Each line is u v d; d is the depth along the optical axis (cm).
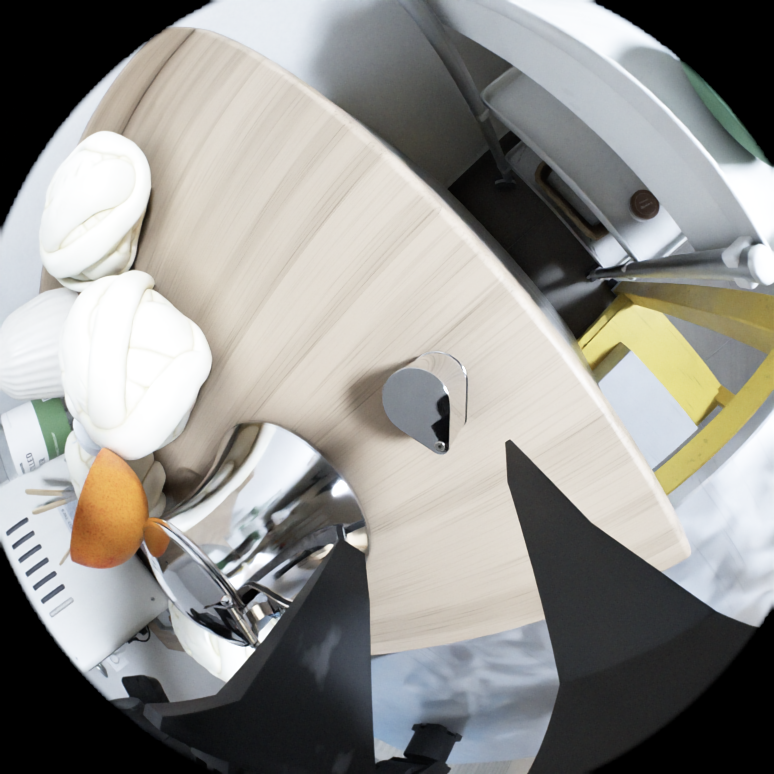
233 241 17.7
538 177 64.8
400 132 53.1
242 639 13.9
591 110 19.8
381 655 31.3
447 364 13.9
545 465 14.7
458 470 16.4
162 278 21.1
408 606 20.9
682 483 16.8
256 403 20.4
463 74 31.3
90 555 11.7
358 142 13.5
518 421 14.6
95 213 14.7
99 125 16.1
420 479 17.4
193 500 16.2
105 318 14.1
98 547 12.0
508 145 81.6
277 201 15.9
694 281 72.8
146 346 15.9
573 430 13.8
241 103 14.9
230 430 21.6
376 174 13.7
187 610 13.5
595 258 67.7
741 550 14.4
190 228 18.8
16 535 23.3
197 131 16.5
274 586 15.3
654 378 58.2
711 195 13.7
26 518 27.3
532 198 84.2
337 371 17.4
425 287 14.5
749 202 12.2
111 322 14.2
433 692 30.3
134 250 20.4
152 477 25.3
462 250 13.4
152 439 16.7
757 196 11.6
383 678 32.8
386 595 21.3
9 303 21.1
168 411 16.6
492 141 53.0
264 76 13.9
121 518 13.3
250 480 17.6
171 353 17.0
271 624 27.0
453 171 80.6
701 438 17.9
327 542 18.1
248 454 18.9
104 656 25.4
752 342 20.3
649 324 64.1
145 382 16.0
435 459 16.7
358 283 15.6
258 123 14.9
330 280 16.1
